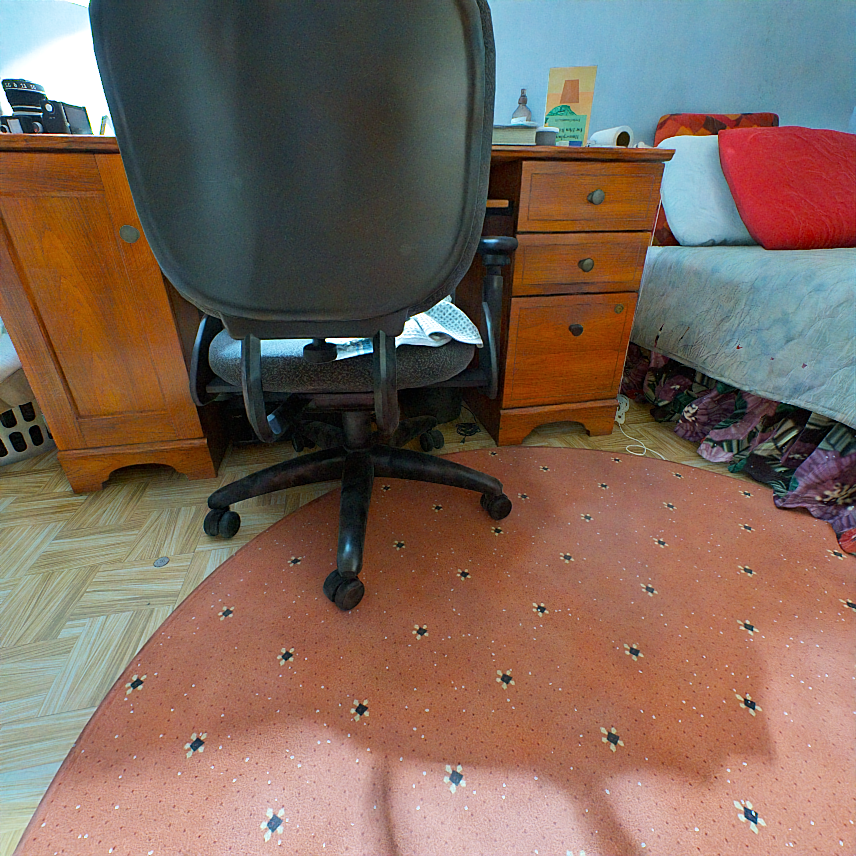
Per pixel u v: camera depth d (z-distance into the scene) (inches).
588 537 36.18
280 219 19.96
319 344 22.95
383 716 23.47
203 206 20.08
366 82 18.33
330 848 18.63
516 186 39.45
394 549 35.01
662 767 21.27
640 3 58.05
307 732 22.77
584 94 41.73
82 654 27.12
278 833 19.08
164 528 37.86
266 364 26.96
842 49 65.80
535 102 60.57
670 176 59.44
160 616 29.64
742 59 63.58
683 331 52.28
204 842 18.82
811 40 64.37
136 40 17.98
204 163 19.40
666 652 26.77
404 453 37.84
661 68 61.93
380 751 21.96
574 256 42.65
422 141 19.69
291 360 26.83
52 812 19.79
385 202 20.14
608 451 48.99
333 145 19.02
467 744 22.22
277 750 22.02
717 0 59.71
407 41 18.08
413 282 21.58
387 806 19.93
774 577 32.17
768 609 29.61
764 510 39.30
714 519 38.19
